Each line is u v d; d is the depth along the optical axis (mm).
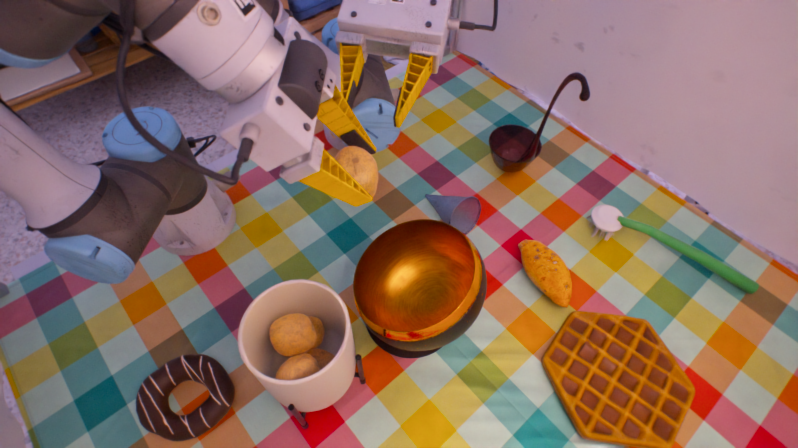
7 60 292
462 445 559
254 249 714
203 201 670
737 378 610
